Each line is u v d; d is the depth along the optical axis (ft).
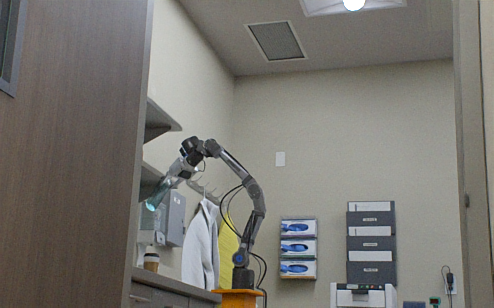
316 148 17.033
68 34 5.821
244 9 14.838
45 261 5.365
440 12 14.705
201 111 15.647
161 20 13.682
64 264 5.615
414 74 16.891
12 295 4.973
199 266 14.465
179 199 13.559
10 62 5.067
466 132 6.144
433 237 15.720
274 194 16.994
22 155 5.134
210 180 16.043
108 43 6.484
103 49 6.385
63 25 5.755
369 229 15.831
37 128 5.328
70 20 5.863
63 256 5.605
